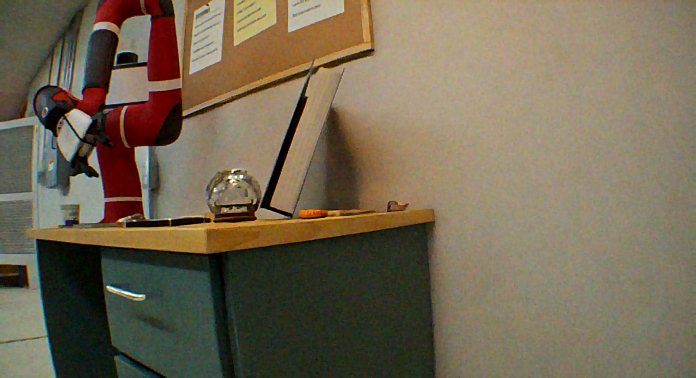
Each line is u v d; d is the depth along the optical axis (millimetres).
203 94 1403
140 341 549
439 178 906
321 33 1095
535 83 786
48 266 1059
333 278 600
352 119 1043
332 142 1077
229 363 440
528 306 780
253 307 464
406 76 958
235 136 1304
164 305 498
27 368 1459
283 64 1174
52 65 3013
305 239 536
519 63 805
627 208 675
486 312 832
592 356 693
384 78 992
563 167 752
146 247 483
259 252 484
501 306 814
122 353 644
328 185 1080
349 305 626
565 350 727
